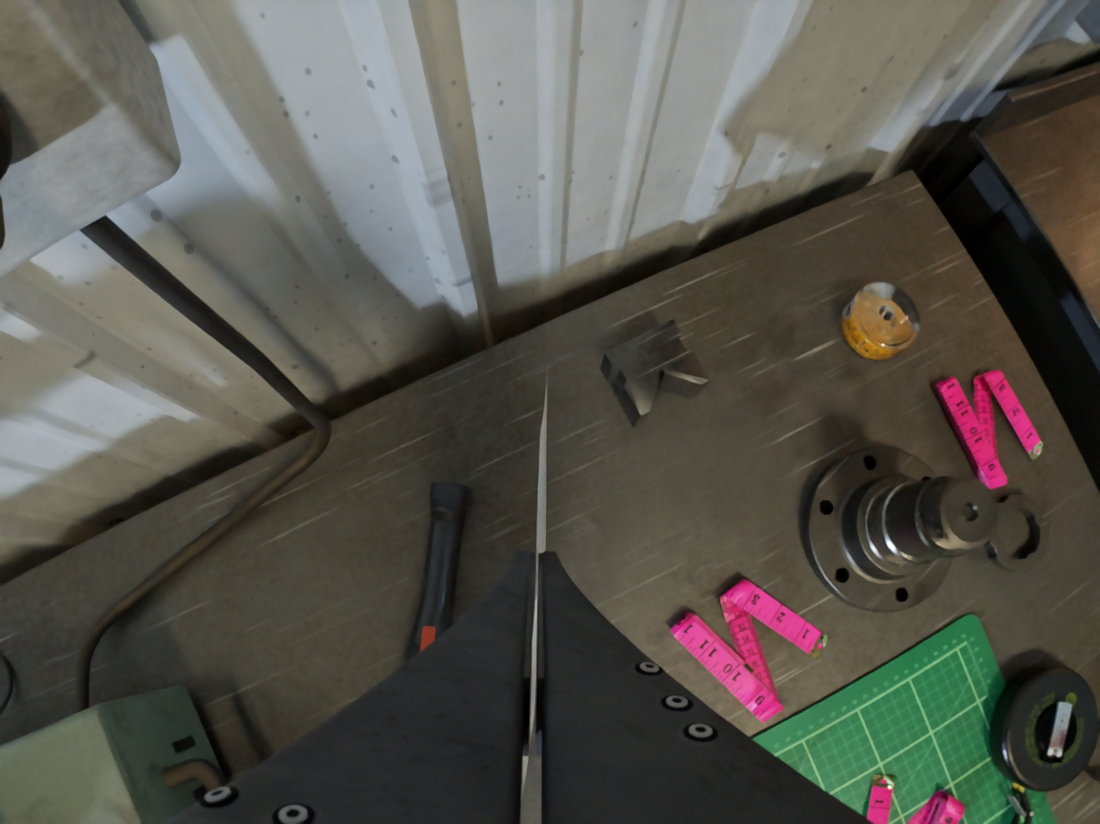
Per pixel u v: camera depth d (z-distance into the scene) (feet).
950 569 1.623
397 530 1.646
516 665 0.350
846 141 1.912
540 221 1.590
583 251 1.862
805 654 1.577
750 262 1.818
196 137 0.868
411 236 1.398
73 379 1.235
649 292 1.794
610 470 1.683
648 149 1.477
